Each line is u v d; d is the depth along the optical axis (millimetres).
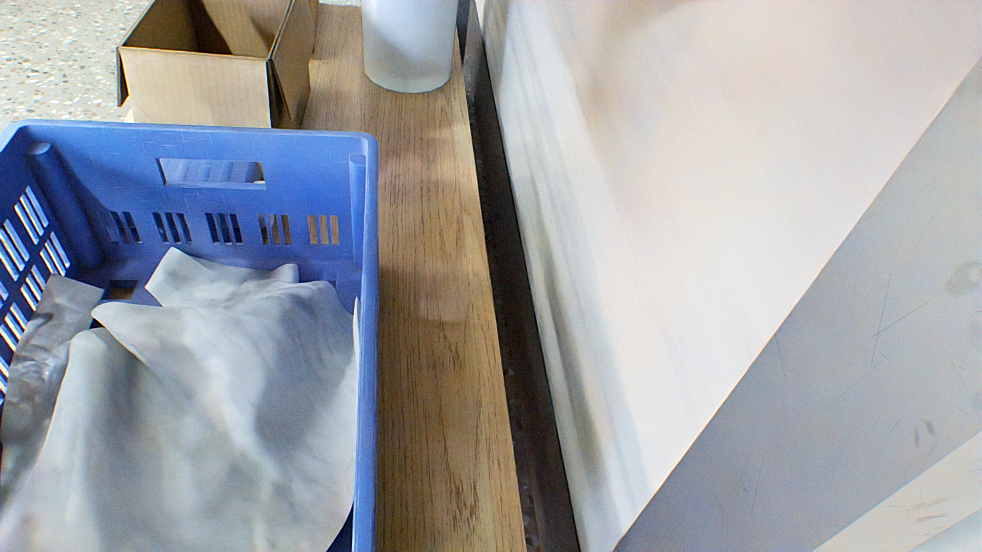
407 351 602
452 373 591
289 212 602
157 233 603
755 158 293
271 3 806
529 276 770
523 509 713
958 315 114
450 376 588
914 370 124
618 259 468
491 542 485
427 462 525
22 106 1118
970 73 112
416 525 487
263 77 644
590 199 537
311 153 555
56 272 560
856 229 140
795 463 159
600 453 501
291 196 588
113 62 1253
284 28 691
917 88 203
